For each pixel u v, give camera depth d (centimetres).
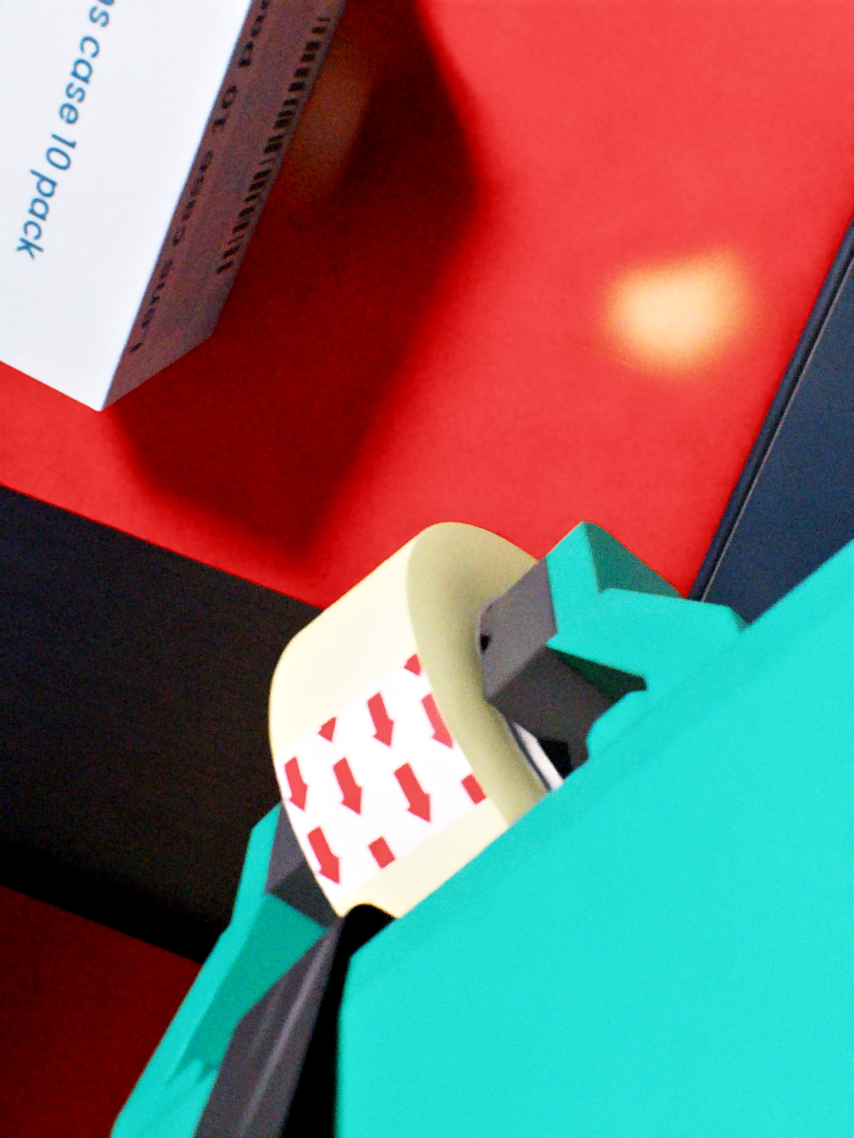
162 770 168.9
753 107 37.9
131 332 34.4
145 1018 155.1
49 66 31.5
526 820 6.7
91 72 31.4
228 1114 6.5
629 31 37.6
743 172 38.7
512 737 10.5
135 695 164.3
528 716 10.3
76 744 169.8
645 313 41.2
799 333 40.5
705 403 42.1
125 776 170.6
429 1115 5.6
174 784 169.5
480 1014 5.8
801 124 37.8
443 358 43.2
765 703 5.5
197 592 155.5
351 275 42.5
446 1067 5.7
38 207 33.2
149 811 172.5
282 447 45.8
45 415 47.2
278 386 44.8
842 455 40.0
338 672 10.8
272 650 157.1
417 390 43.9
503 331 42.4
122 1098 144.2
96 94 31.6
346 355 43.8
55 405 46.9
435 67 39.1
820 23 36.6
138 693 164.0
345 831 10.2
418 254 41.8
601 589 9.9
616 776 6.1
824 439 39.9
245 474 46.6
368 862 10.1
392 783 10.0
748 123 38.1
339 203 41.6
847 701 5.1
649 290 40.8
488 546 13.1
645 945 5.1
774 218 39.1
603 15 37.6
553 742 13.6
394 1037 6.2
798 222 39.1
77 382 35.2
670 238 40.0
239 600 154.8
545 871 6.1
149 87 31.2
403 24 38.8
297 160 41.2
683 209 39.5
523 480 44.6
